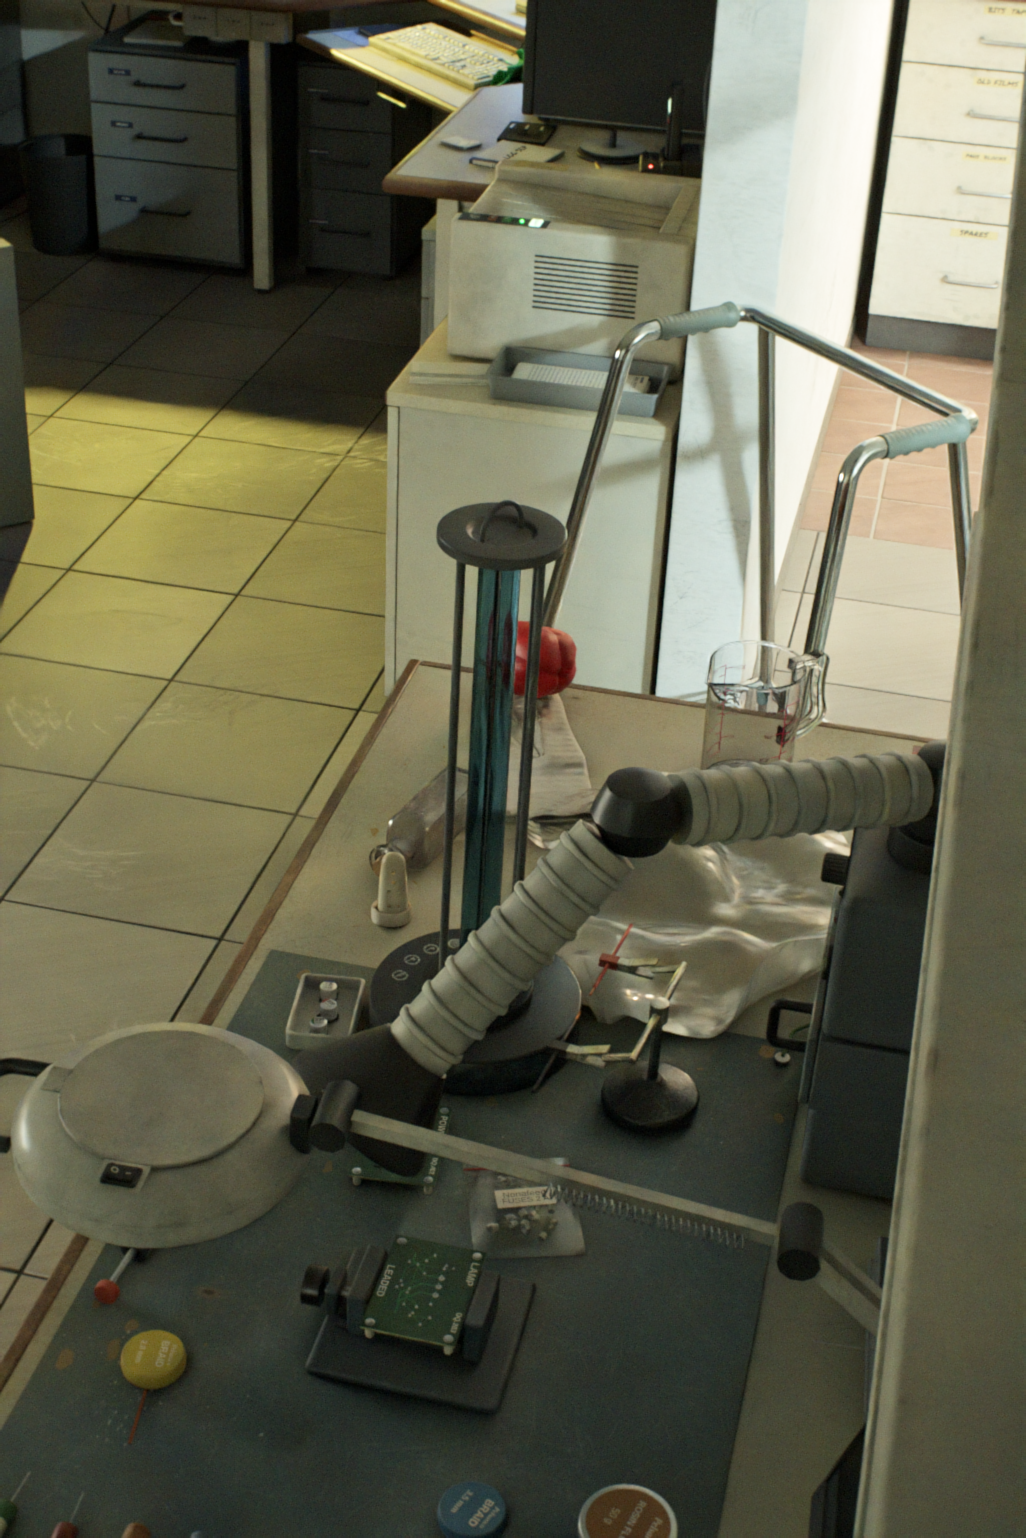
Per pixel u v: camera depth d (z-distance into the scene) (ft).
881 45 14.824
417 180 11.835
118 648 12.088
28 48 19.093
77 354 16.016
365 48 15.720
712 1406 4.220
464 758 6.325
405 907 5.568
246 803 10.745
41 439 14.605
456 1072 4.966
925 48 15.382
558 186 11.245
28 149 17.899
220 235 17.405
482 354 10.731
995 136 15.583
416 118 17.581
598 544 10.547
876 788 4.260
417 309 17.163
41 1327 4.336
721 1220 3.416
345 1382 4.236
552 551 4.413
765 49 8.999
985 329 16.558
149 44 16.956
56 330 16.440
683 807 4.097
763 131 9.180
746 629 10.899
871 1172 4.695
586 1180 3.435
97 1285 4.370
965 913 0.973
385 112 16.885
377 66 15.254
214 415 15.101
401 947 5.297
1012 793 1.065
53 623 12.317
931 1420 0.715
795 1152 4.887
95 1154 3.394
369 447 14.702
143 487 13.989
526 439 10.347
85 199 17.754
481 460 10.463
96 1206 3.347
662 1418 4.189
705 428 9.954
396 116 16.940
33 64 19.160
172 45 16.949
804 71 9.149
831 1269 3.418
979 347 16.643
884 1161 4.670
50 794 10.744
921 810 4.331
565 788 6.155
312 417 15.126
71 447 14.507
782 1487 4.062
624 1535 3.861
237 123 16.907
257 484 14.098
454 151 12.337
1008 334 1.650
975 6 15.150
